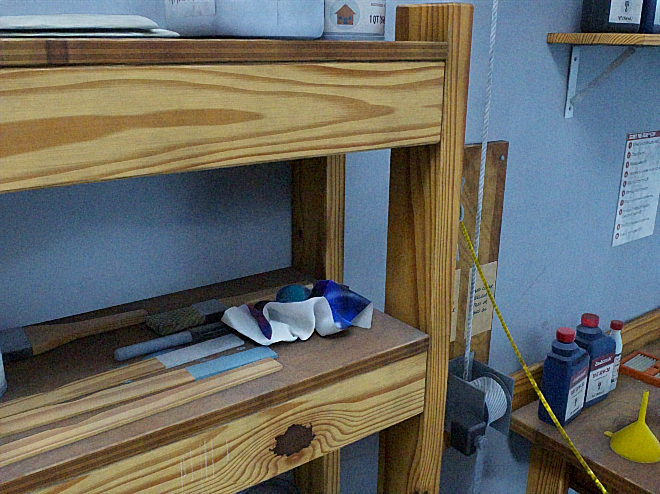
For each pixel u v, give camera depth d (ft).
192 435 2.037
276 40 1.866
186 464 2.045
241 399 2.116
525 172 4.366
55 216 2.608
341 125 2.081
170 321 2.595
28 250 2.577
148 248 2.883
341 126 2.082
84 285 2.749
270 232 3.252
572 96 4.452
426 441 2.756
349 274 3.640
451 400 4.223
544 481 4.866
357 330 2.631
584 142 4.696
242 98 1.848
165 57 1.683
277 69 1.893
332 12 2.196
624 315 5.727
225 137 1.847
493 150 4.013
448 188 2.448
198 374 2.242
